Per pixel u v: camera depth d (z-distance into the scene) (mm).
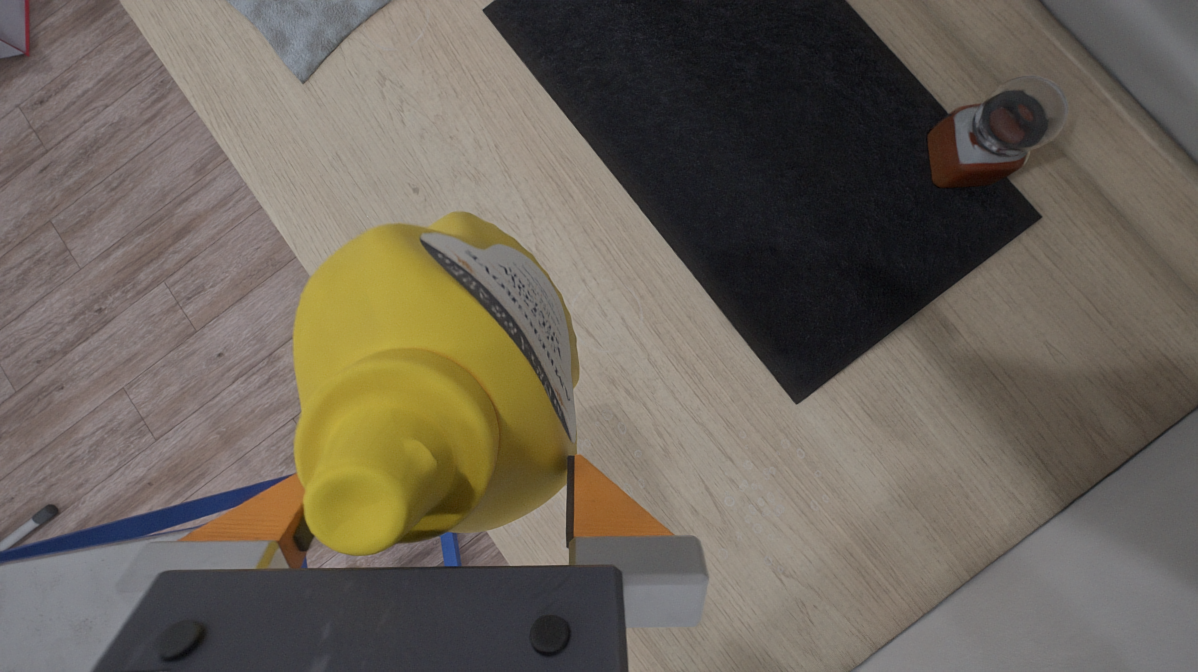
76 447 1525
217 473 1490
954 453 503
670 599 118
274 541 123
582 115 555
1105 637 368
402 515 95
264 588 97
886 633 492
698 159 542
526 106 565
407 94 575
